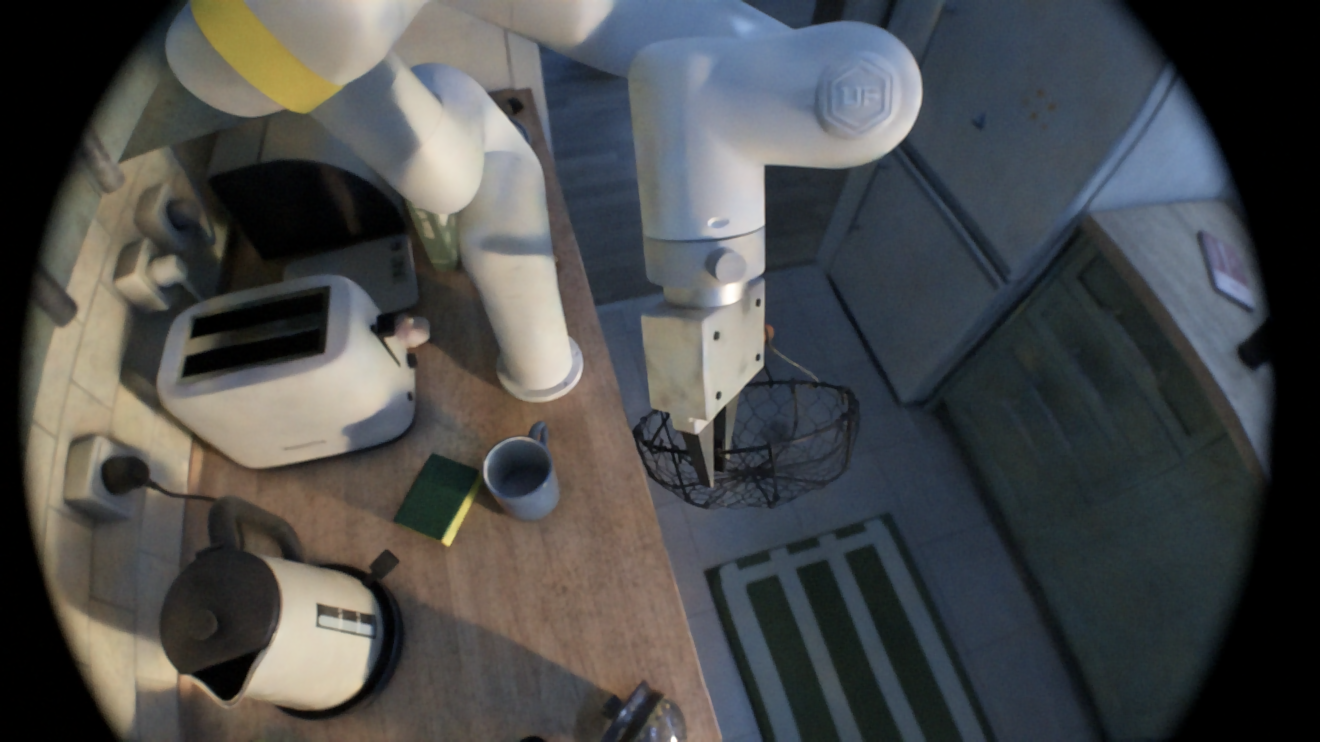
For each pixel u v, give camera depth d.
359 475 0.717
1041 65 0.991
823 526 1.631
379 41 0.235
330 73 0.251
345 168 0.824
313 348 0.630
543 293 0.615
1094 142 0.933
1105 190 1.006
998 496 1.549
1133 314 1.032
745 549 1.590
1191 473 0.953
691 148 0.280
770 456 0.410
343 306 0.618
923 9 1.275
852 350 1.950
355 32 0.224
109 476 0.486
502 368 0.794
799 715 1.374
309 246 0.908
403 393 0.714
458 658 0.612
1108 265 1.056
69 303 0.155
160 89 0.403
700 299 0.331
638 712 0.518
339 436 0.679
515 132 0.573
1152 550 1.077
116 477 0.490
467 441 0.746
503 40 1.067
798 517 1.643
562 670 0.610
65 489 0.458
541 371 0.738
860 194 1.775
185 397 0.554
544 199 0.583
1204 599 0.945
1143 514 1.084
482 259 0.534
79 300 0.525
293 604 0.453
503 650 0.618
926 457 1.751
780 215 2.280
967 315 1.408
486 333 0.835
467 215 0.534
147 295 0.624
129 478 0.494
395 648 0.595
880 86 0.246
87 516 0.487
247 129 0.801
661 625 0.637
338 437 0.680
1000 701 1.390
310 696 0.500
